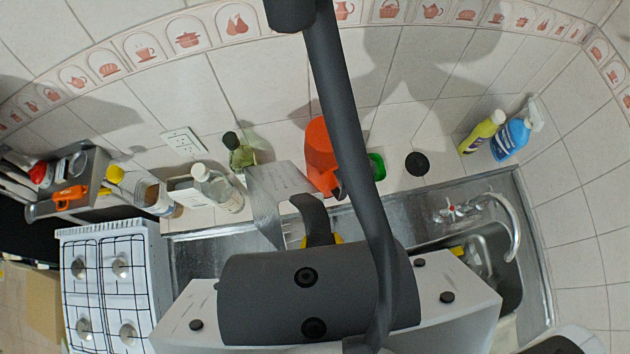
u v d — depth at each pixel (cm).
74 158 41.9
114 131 43.0
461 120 72.2
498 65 48.9
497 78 53.7
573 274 53.3
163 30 27.9
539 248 68.3
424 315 7.9
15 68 19.3
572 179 54.3
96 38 24.1
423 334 7.5
